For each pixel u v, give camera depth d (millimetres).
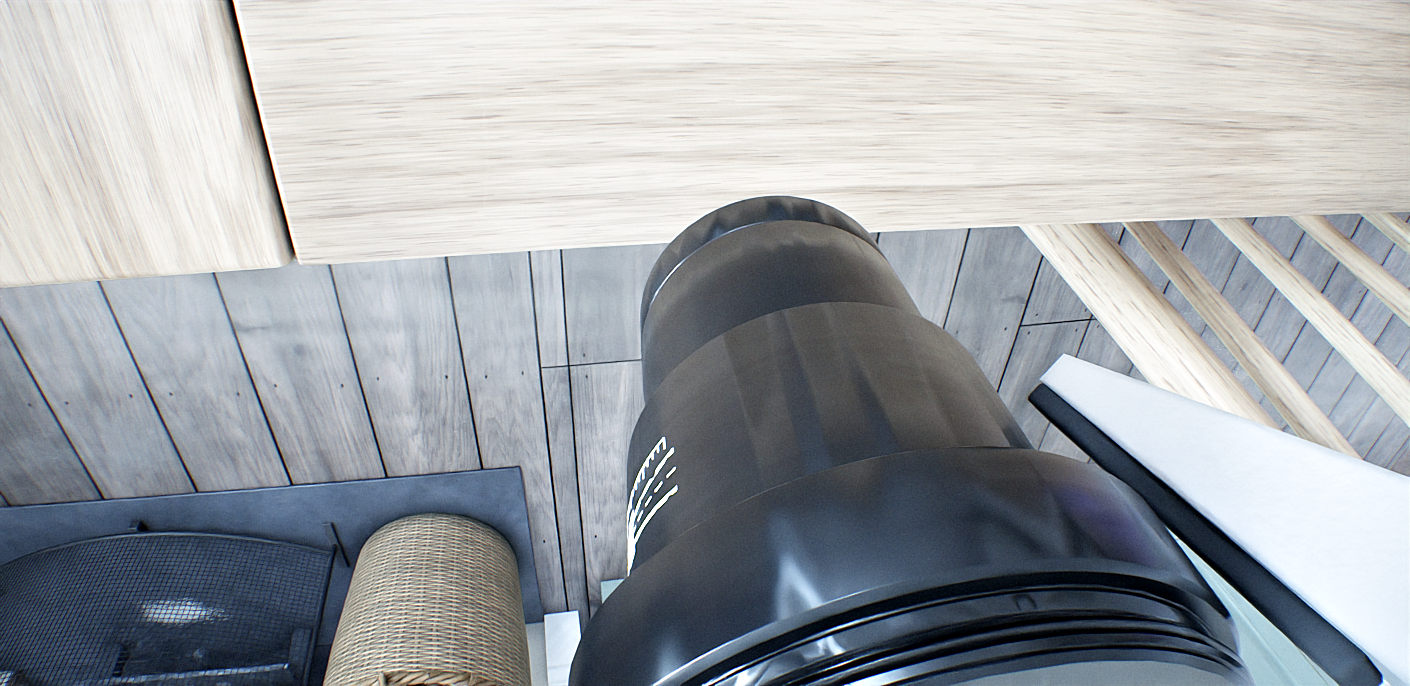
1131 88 187
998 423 52
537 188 169
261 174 154
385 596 1078
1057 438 1493
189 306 943
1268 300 1408
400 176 161
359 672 974
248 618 1296
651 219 180
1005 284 1225
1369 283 366
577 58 155
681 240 84
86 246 152
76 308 907
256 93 144
